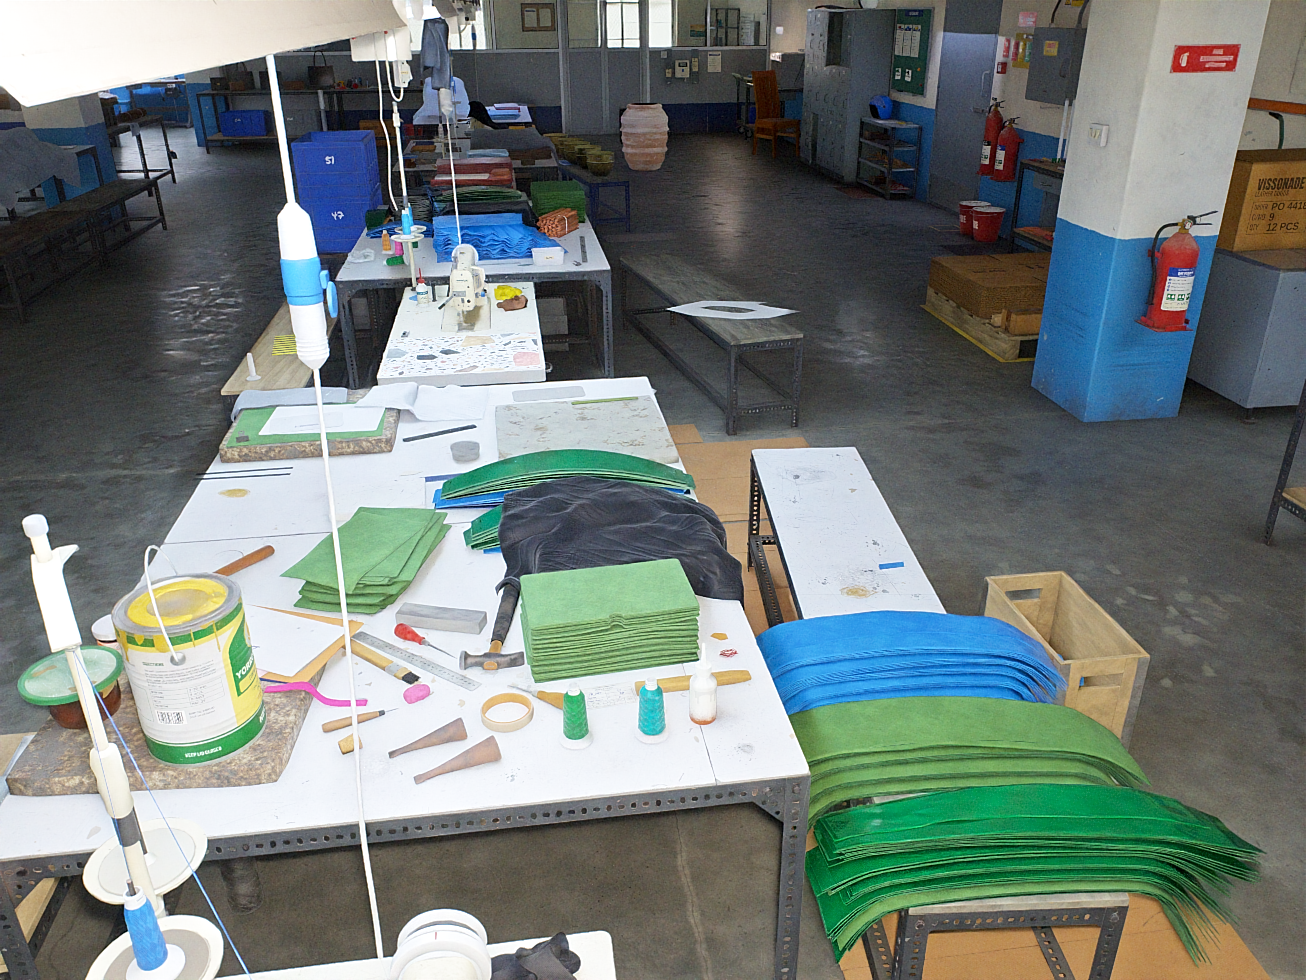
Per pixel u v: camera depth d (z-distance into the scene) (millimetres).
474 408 3024
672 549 2086
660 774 1581
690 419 5023
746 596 3505
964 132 9469
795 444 4717
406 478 2585
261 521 2374
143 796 1546
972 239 8818
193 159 13946
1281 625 3325
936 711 2094
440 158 7803
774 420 5003
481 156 7658
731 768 1593
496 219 4878
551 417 2908
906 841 1717
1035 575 2832
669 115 16230
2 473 4497
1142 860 1769
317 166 5878
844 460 3403
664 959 2177
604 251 8495
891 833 1739
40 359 5969
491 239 4817
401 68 2303
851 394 5329
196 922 1102
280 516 2397
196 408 5214
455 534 2308
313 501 2468
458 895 2338
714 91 16175
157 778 1544
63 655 1682
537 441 2747
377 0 1228
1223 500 4162
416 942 1044
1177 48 4248
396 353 3520
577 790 1550
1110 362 4832
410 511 2264
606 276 4660
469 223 4792
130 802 1053
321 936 2238
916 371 5655
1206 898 1786
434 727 1689
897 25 10823
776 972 1763
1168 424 4917
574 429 2823
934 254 8300
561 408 2972
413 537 2152
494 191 5591
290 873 2402
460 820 1525
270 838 1488
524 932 2243
